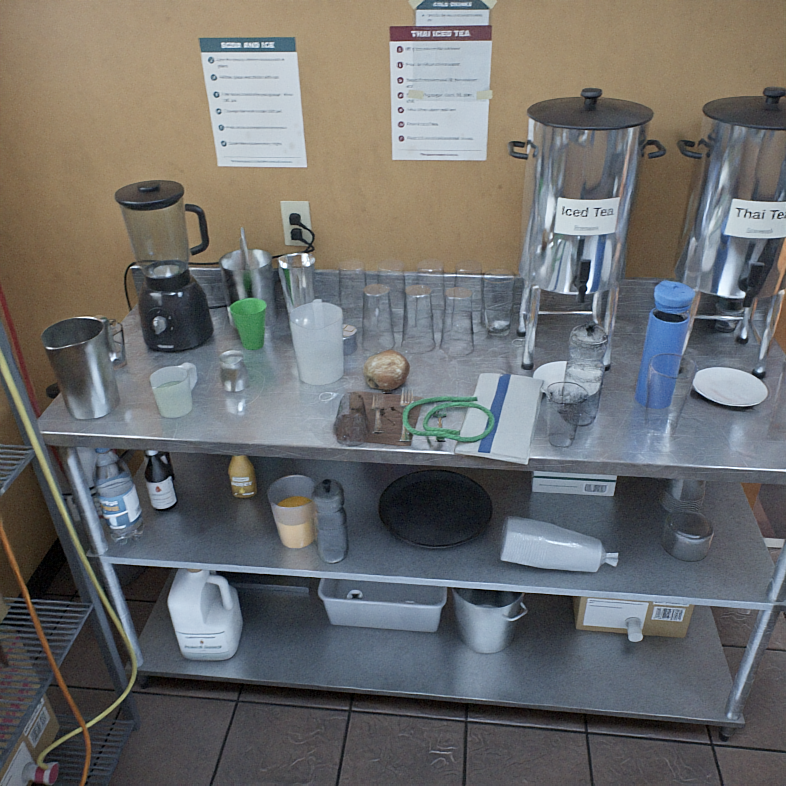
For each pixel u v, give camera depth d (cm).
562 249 149.8
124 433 152.2
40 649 157.4
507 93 164.1
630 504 186.3
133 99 174.2
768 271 147.5
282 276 177.8
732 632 216.6
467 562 171.6
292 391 163.4
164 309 171.7
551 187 144.9
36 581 229.9
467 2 155.2
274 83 168.4
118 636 220.7
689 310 157.3
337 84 167.1
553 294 186.9
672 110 162.3
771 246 144.5
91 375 151.4
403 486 192.9
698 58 156.3
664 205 173.7
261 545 177.7
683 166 168.4
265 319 186.1
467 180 175.6
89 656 215.2
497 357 173.1
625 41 156.0
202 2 161.1
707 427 149.0
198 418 155.9
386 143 173.0
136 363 174.8
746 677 174.6
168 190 163.9
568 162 140.6
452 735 192.3
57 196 189.8
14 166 186.7
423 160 174.2
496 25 157.1
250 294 180.8
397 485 192.3
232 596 202.4
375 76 165.3
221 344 181.2
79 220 192.7
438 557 173.1
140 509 178.6
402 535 178.6
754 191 139.4
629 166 141.6
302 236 187.5
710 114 140.6
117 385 167.2
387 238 185.8
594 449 144.1
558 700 188.7
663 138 165.6
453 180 176.0
